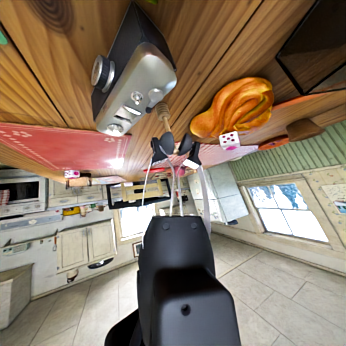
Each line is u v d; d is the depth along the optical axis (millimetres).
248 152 582
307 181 1556
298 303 1169
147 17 88
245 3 92
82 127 207
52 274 1925
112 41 102
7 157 271
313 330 955
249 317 1114
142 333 79
